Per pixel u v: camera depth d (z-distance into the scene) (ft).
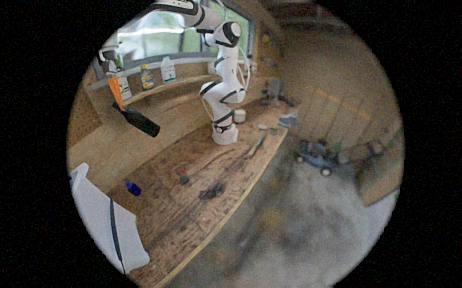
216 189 1.559
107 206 0.557
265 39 2.658
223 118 1.914
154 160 1.881
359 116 3.953
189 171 1.683
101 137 0.888
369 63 1.887
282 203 4.054
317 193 4.262
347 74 3.251
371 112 3.190
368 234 1.856
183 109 2.185
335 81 4.039
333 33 2.300
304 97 6.060
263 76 4.318
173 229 1.030
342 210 3.311
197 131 2.676
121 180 1.406
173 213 1.201
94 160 0.838
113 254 0.272
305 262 2.038
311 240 2.658
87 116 0.568
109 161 1.111
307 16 1.907
